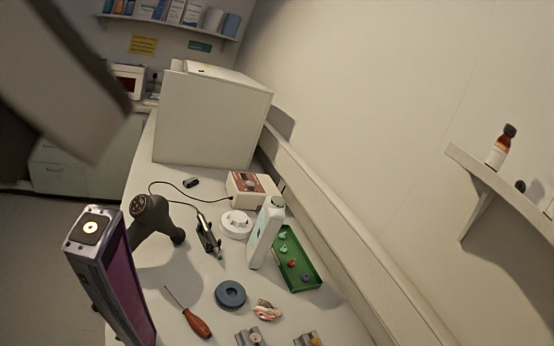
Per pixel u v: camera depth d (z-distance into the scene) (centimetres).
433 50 38.2
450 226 35.8
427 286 38.1
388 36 49.4
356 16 59.6
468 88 32.1
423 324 32.8
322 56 75.8
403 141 47.3
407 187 45.9
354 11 60.2
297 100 89.4
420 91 42.7
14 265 73.1
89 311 86.3
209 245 53.8
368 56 56.5
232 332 39.1
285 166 84.6
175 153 81.3
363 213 56.9
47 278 84.3
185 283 44.9
